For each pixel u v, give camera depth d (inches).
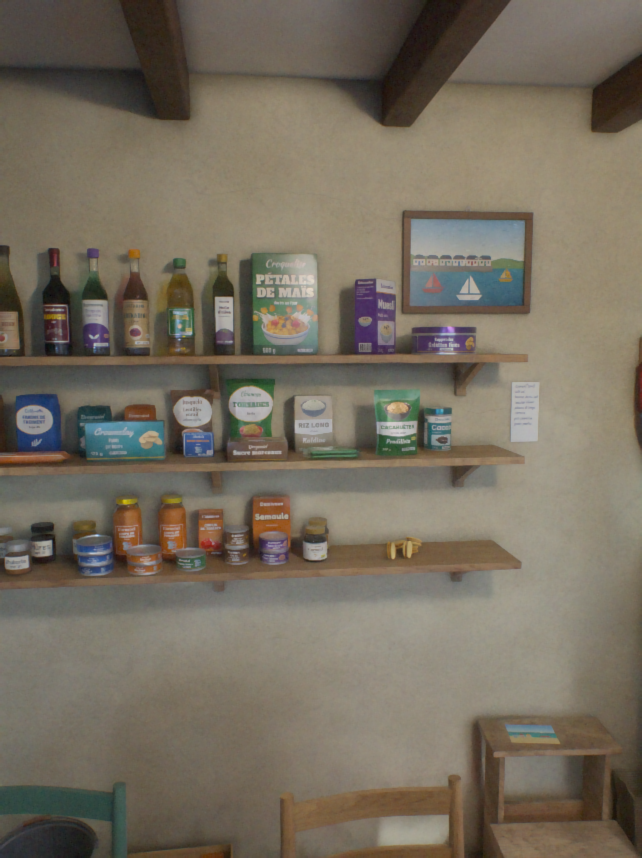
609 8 64.88
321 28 68.71
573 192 86.39
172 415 84.40
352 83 82.03
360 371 86.22
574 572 92.49
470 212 84.66
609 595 93.43
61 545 84.84
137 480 84.89
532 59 76.41
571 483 90.94
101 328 78.82
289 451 84.40
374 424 87.20
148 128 80.22
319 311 84.80
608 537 92.41
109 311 82.17
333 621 89.72
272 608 88.64
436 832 94.89
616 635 94.25
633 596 93.83
